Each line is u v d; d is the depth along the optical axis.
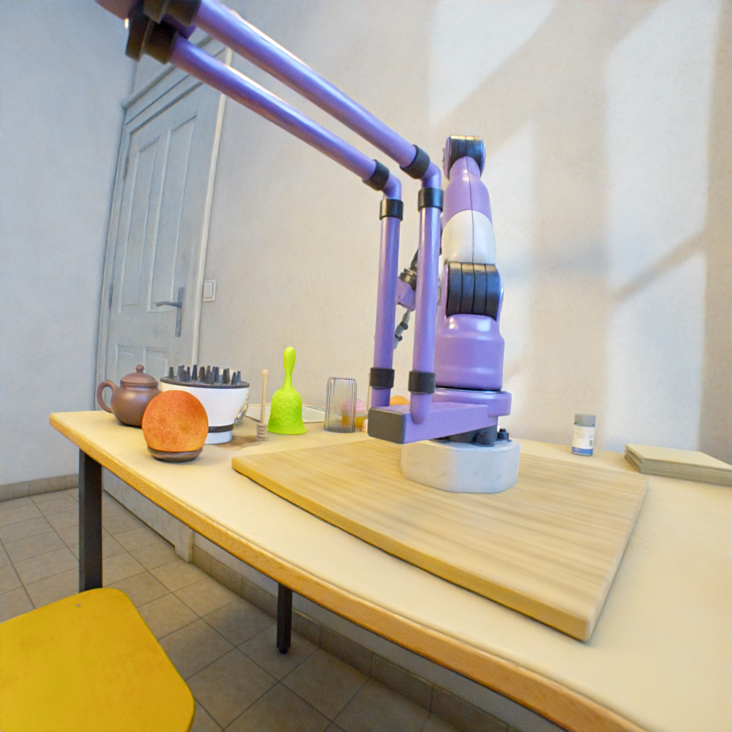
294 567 0.271
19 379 1.913
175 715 0.420
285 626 1.107
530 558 0.258
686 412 0.672
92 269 2.230
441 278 0.472
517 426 0.870
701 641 0.196
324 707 0.924
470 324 0.443
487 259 0.465
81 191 2.136
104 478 2.201
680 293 0.688
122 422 0.626
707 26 0.683
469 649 0.193
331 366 1.194
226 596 1.375
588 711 0.159
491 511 0.352
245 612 1.295
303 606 1.212
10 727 0.399
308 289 1.265
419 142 1.056
